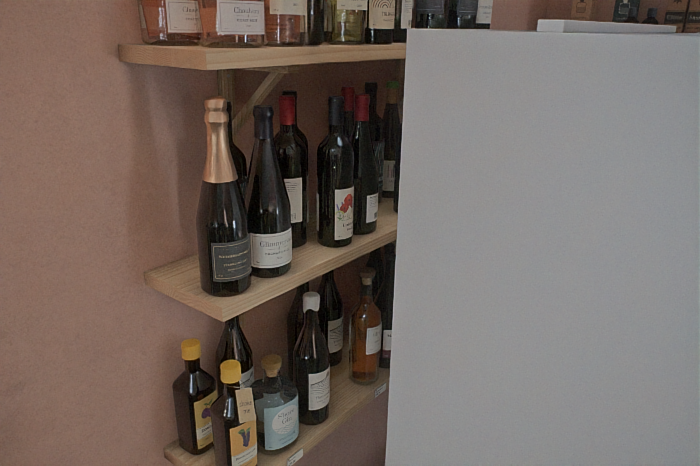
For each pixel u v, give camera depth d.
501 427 0.973
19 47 0.806
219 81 1.080
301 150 1.118
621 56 0.717
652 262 0.759
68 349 0.970
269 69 0.993
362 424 1.836
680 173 0.712
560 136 0.787
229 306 0.938
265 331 1.360
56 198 0.896
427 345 1.022
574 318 0.844
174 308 1.129
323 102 1.338
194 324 1.180
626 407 0.832
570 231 0.814
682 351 0.766
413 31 0.878
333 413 1.300
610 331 0.817
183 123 1.049
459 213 0.913
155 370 1.127
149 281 1.046
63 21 0.845
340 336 1.459
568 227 0.814
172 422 1.193
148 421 1.142
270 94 1.201
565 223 0.815
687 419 0.785
